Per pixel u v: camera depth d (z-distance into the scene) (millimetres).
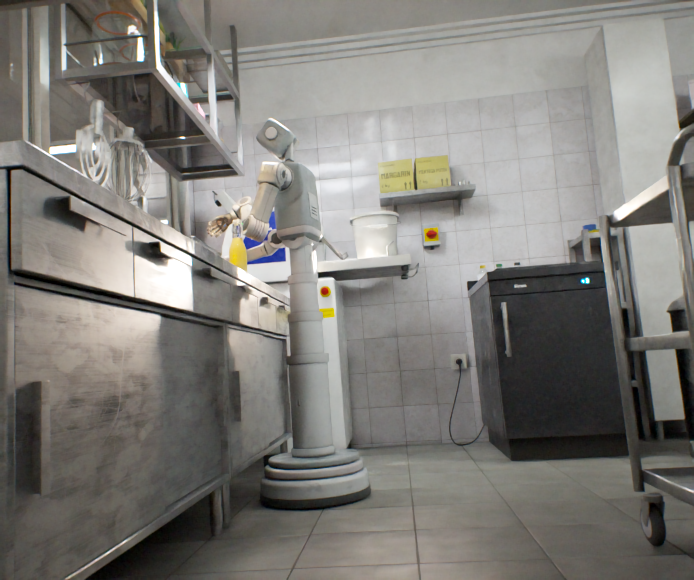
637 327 3271
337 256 3781
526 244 3677
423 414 3619
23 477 902
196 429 1712
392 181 3646
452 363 3596
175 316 1568
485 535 1681
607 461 2686
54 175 992
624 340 1574
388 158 3823
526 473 2522
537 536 1642
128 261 1251
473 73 3837
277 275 3195
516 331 2835
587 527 1697
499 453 3084
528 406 2791
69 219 1038
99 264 1129
